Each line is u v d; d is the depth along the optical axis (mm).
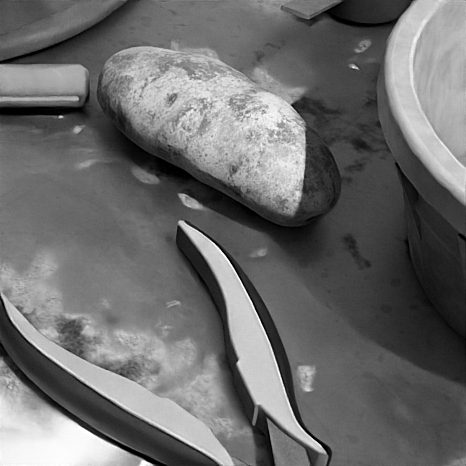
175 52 459
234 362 390
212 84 443
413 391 398
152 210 445
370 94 506
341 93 505
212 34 525
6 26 514
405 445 382
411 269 437
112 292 415
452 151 461
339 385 396
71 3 530
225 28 529
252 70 510
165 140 441
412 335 415
